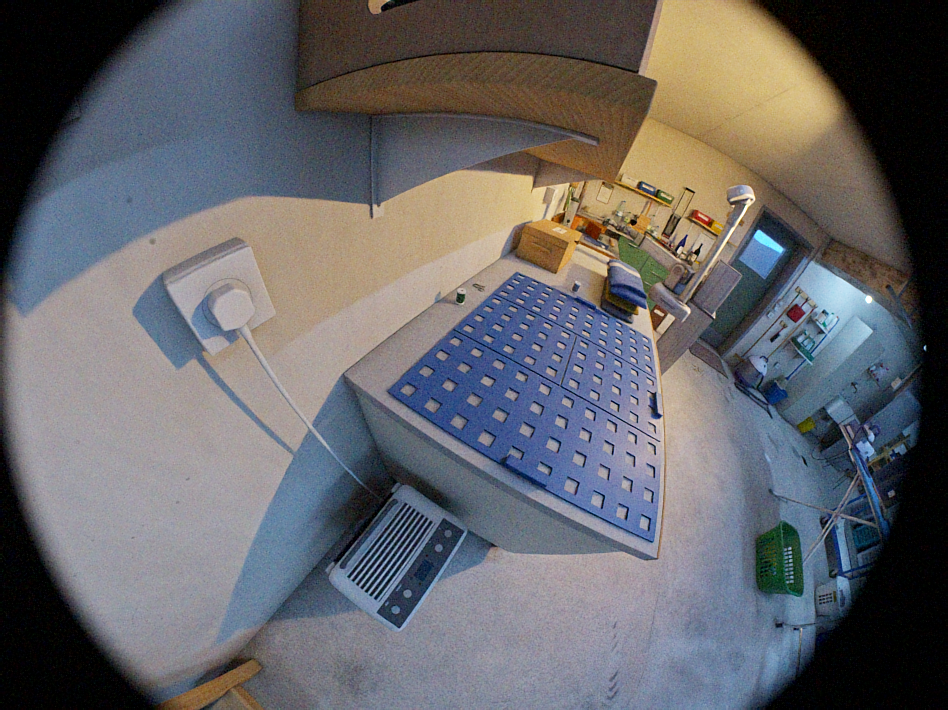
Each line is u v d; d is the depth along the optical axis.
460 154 0.215
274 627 0.493
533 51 0.064
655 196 1.989
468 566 0.843
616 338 0.674
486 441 0.393
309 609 0.594
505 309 0.668
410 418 0.403
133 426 0.125
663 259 1.156
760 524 0.887
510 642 0.615
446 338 0.549
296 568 0.587
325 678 0.405
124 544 0.099
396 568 0.455
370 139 0.237
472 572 0.826
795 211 1.003
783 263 1.455
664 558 0.849
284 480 0.403
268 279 0.231
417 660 0.535
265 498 0.363
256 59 0.081
